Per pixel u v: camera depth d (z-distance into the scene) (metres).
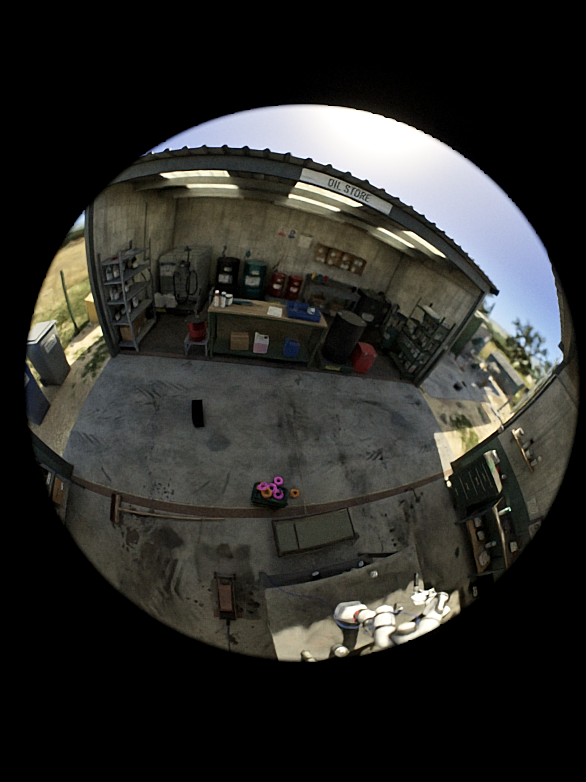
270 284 4.672
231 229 3.675
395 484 2.382
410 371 4.334
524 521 1.078
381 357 4.733
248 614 0.911
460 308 3.041
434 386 4.659
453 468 2.791
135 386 2.223
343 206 2.237
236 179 1.705
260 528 1.631
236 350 3.135
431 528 1.940
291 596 0.725
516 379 6.917
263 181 1.812
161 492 1.521
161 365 2.635
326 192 1.922
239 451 2.173
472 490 1.980
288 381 3.209
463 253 1.806
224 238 3.808
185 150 0.696
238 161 1.018
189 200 2.801
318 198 2.120
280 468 2.178
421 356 4.064
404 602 0.707
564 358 0.900
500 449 1.955
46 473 0.568
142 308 2.557
